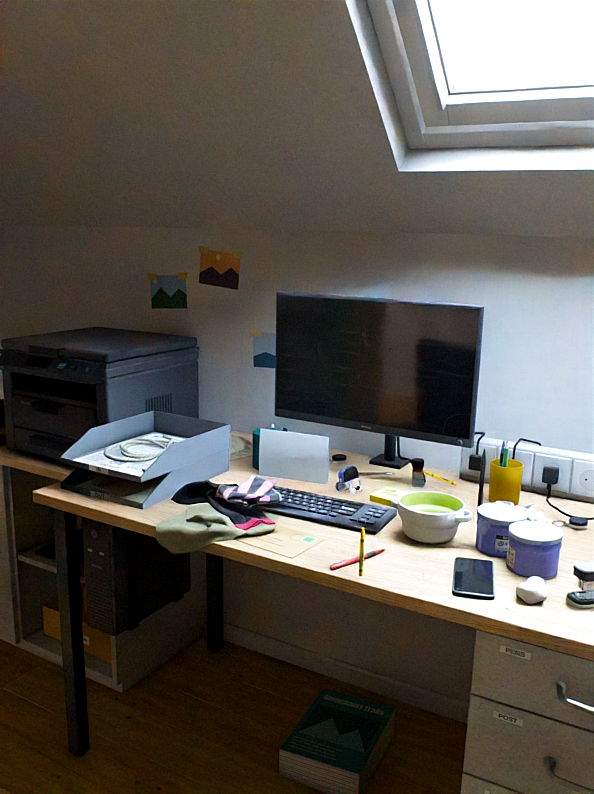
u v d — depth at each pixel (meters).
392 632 2.178
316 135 1.775
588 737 1.171
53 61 1.897
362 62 1.554
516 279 1.817
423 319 1.722
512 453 1.805
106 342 2.143
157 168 2.104
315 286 2.102
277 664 2.372
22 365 2.087
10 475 2.223
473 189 1.729
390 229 1.951
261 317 2.212
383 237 1.972
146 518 1.593
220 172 2.017
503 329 1.855
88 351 1.998
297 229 2.096
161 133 1.975
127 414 2.062
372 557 1.427
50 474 2.089
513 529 1.377
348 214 1.964
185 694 2.202
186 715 2.104
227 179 2.031
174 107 1.875
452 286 1.902
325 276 2.080
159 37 1.702
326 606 2.282
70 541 1.785
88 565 1.778
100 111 1.992
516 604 1.253
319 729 1.928
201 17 1.611
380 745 1.919
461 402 1.712
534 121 1.614
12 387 2.182
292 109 1.735
